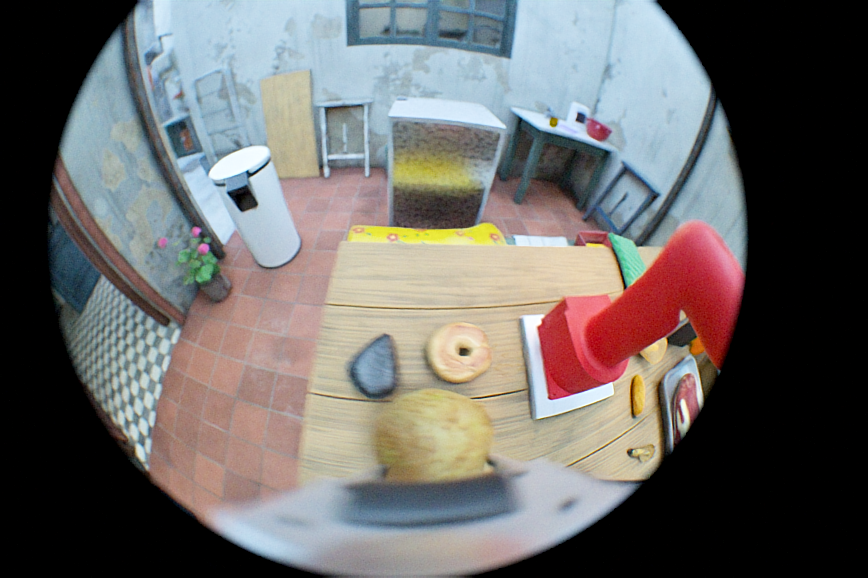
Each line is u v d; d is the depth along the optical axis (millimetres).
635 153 1105
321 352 293
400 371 278
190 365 764
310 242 1465
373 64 1490
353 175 2104
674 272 93
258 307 1092
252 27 1106
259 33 1166
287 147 1893
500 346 300
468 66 1460
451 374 250
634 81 871
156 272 770
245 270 1270
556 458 155
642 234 1067
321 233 1529
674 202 766
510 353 290
